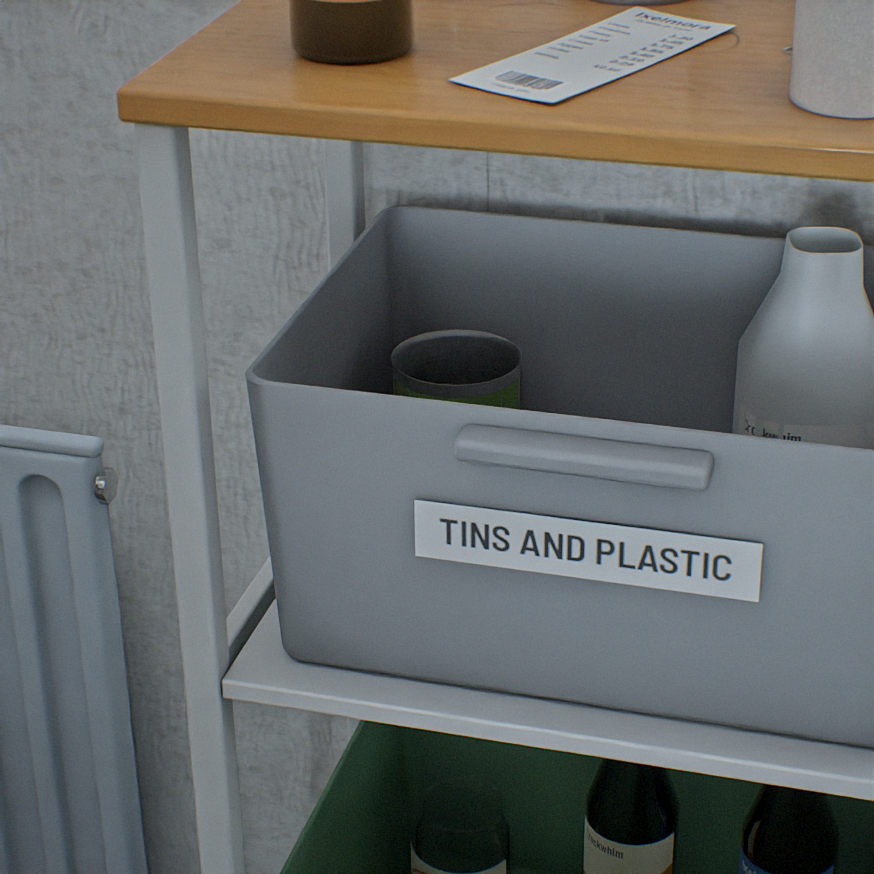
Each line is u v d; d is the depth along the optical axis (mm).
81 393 1312
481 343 1123
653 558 917
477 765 1316
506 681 985
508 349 1110
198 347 924
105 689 1348
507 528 932
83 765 1396
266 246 1221
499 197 1162
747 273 1102
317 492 957
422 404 914
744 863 1193
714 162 797
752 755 944
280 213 1207
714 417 1145
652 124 805
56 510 1295
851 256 986
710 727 965
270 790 1431
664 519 910
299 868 1120
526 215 1163
